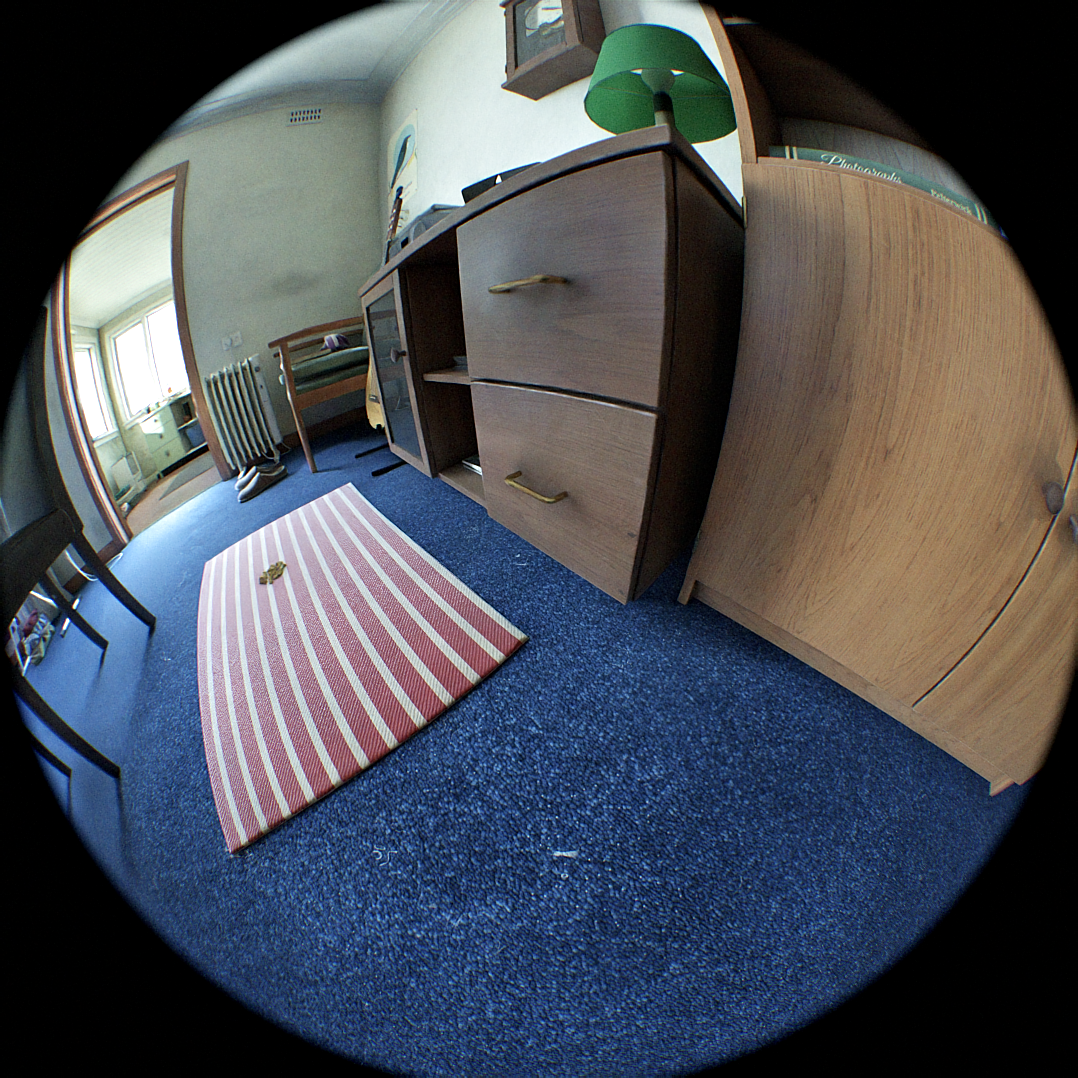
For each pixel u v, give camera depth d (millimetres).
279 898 124
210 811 176
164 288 1036
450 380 558
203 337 814
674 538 454
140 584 545
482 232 292
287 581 581
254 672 388
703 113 164
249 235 686
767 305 218
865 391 182
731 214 214
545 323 308
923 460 153
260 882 130
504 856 235
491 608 526
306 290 1123
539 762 329
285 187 635
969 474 109
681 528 461
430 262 495
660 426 283
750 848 200
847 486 235
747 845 205
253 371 1032
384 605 531
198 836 131
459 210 287
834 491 250
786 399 254
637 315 232
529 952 138
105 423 1022
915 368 126
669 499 370
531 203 227
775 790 250
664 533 408
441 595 552
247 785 233
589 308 261
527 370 365
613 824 260
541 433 400
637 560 383
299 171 615
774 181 124
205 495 1120
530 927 165
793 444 269
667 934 140
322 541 700
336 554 656
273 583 575
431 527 739
